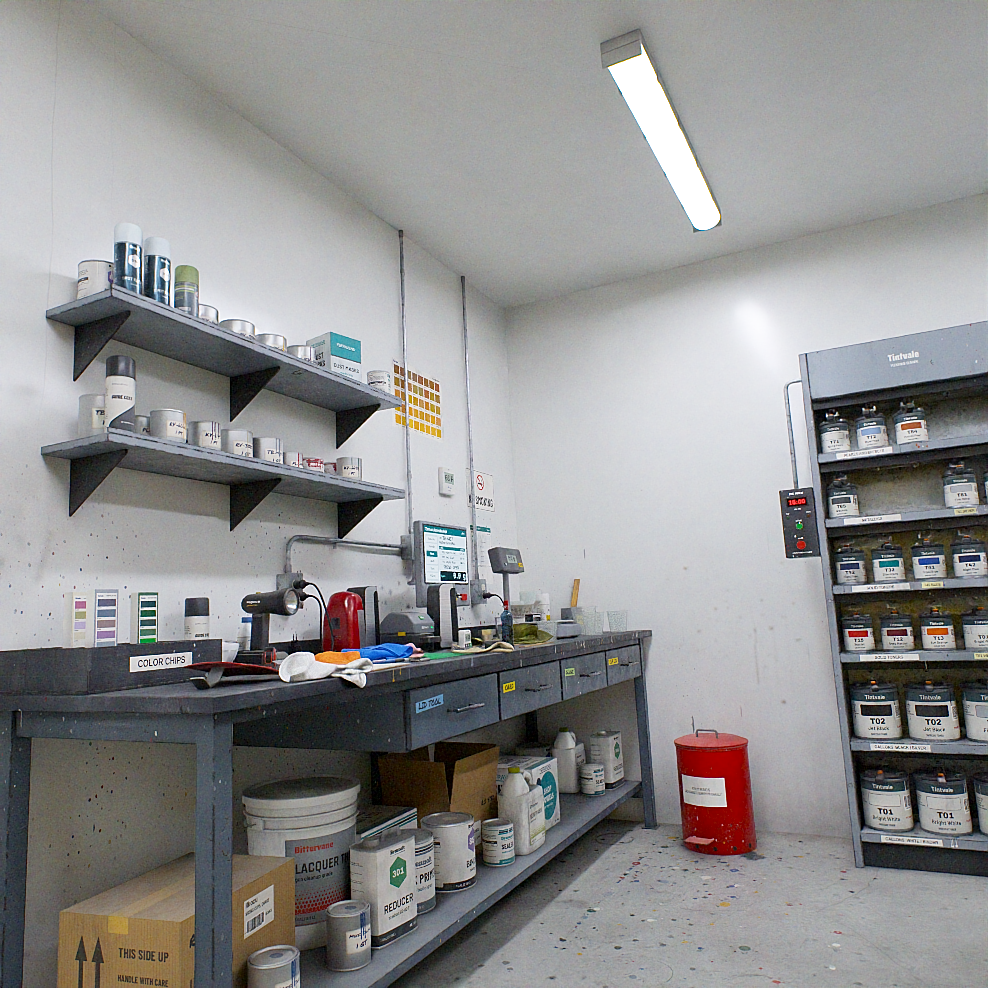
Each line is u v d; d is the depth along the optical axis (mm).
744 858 3112
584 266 3880
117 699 1445
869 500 3412
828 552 3112
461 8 2189
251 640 2152
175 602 2146
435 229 3434
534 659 2637
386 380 2807
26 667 1607
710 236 3628
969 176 3214
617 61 2314
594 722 3876
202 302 2357
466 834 2373
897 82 2599
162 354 2186
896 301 3462
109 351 2047
